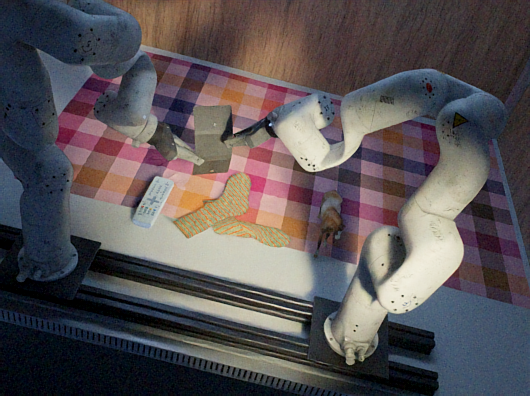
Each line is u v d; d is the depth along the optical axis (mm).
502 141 2149
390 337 1386
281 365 1310
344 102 1118
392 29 2026
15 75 961
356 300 1217
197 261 1478
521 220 1843
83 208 1533
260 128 1356
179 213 1589
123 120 1281
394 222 1740
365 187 1835
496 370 1416
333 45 2094
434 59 2073
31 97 989
